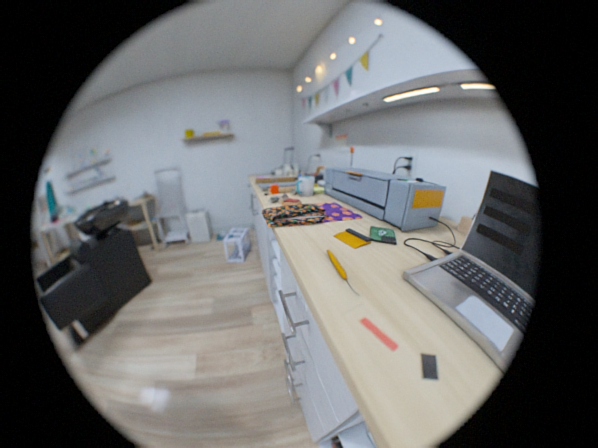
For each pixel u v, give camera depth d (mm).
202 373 856
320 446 461
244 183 2565
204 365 905
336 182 802
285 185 1190
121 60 827
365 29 643
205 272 1804
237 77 1883
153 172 2128
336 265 323
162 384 741
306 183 865
